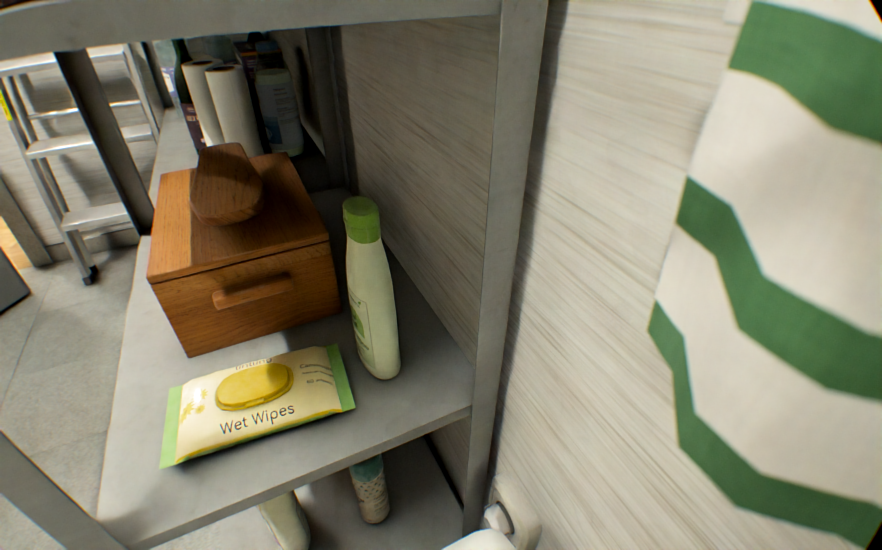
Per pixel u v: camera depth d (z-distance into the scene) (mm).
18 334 1258
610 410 320
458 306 548
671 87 209
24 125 1258
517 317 414
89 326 1285
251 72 988
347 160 913
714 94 190
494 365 428
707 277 80
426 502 740
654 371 269
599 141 261
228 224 471
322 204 833
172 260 460
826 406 55
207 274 464
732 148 71
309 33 716
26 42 161
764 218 59
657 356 263
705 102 195
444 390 472
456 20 372
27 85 1274
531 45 255
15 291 1356
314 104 1096
